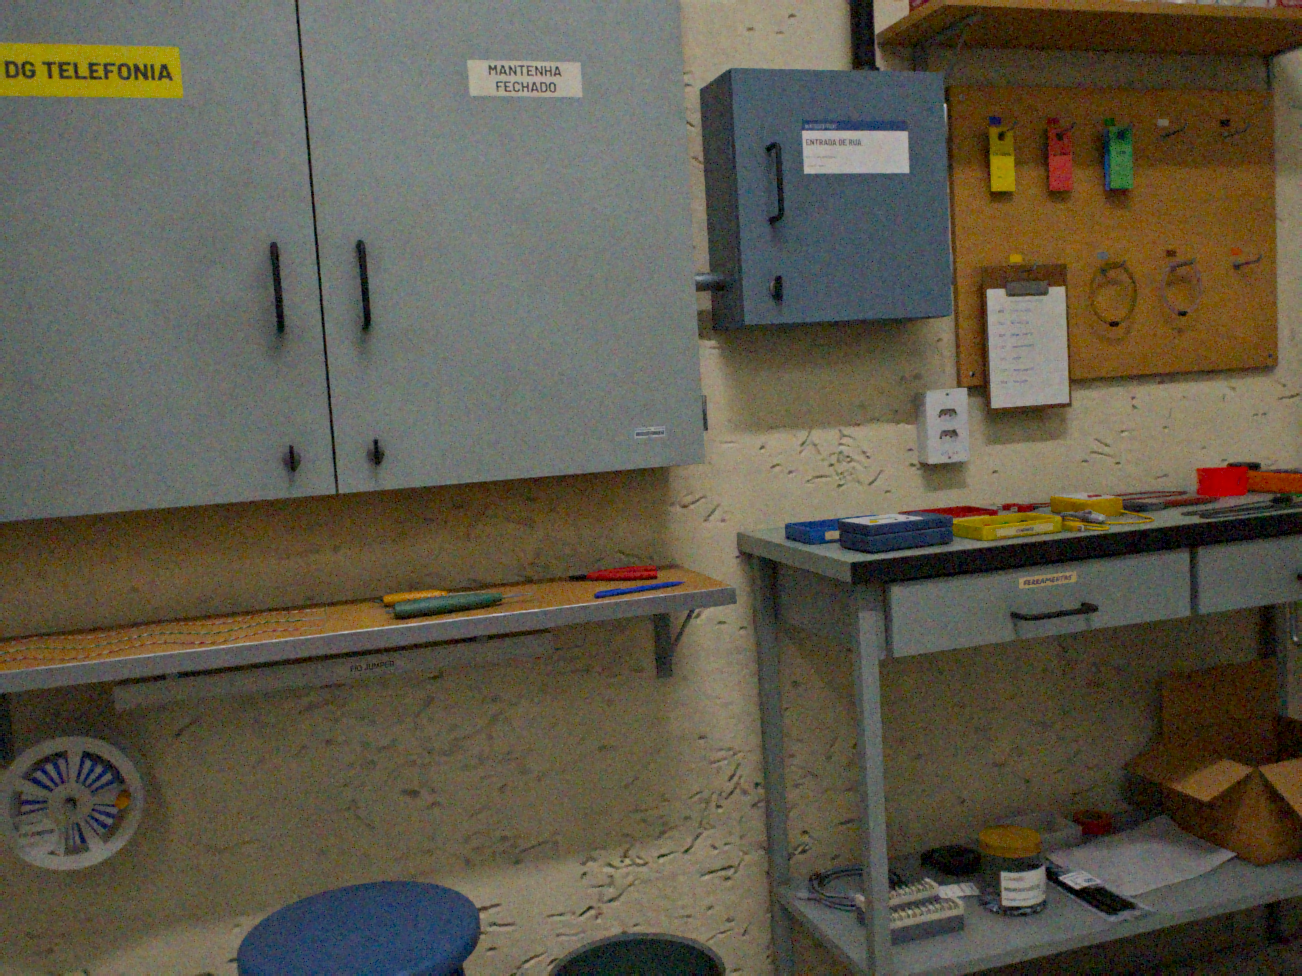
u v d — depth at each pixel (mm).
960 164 1916
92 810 1503
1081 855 1890
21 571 1553
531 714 1774
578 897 1815
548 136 1570
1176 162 2042
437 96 1523
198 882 1645
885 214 1759
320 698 1679
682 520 1827
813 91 1712
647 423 1637
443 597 1529
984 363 1952
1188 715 2025
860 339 1899
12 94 1378
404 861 1730
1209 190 2066
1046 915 1723
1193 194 2057
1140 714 2112
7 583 1549
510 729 1766
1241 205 2089
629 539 1803
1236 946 2203
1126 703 2101
